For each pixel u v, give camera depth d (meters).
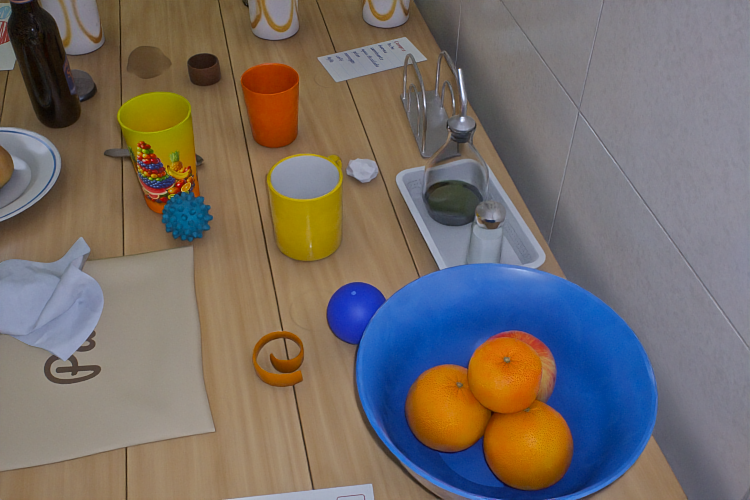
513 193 1.002
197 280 0.890
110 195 0.991
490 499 0.591
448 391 0.683
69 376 0.792
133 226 0.952
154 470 0.723
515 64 1.029
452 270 0.760
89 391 0.776
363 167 1.002
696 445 0.739
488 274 0.767
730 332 0.660
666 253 0.739
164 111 0.945
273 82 1.064
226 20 1.301
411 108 1.124
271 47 1.244
